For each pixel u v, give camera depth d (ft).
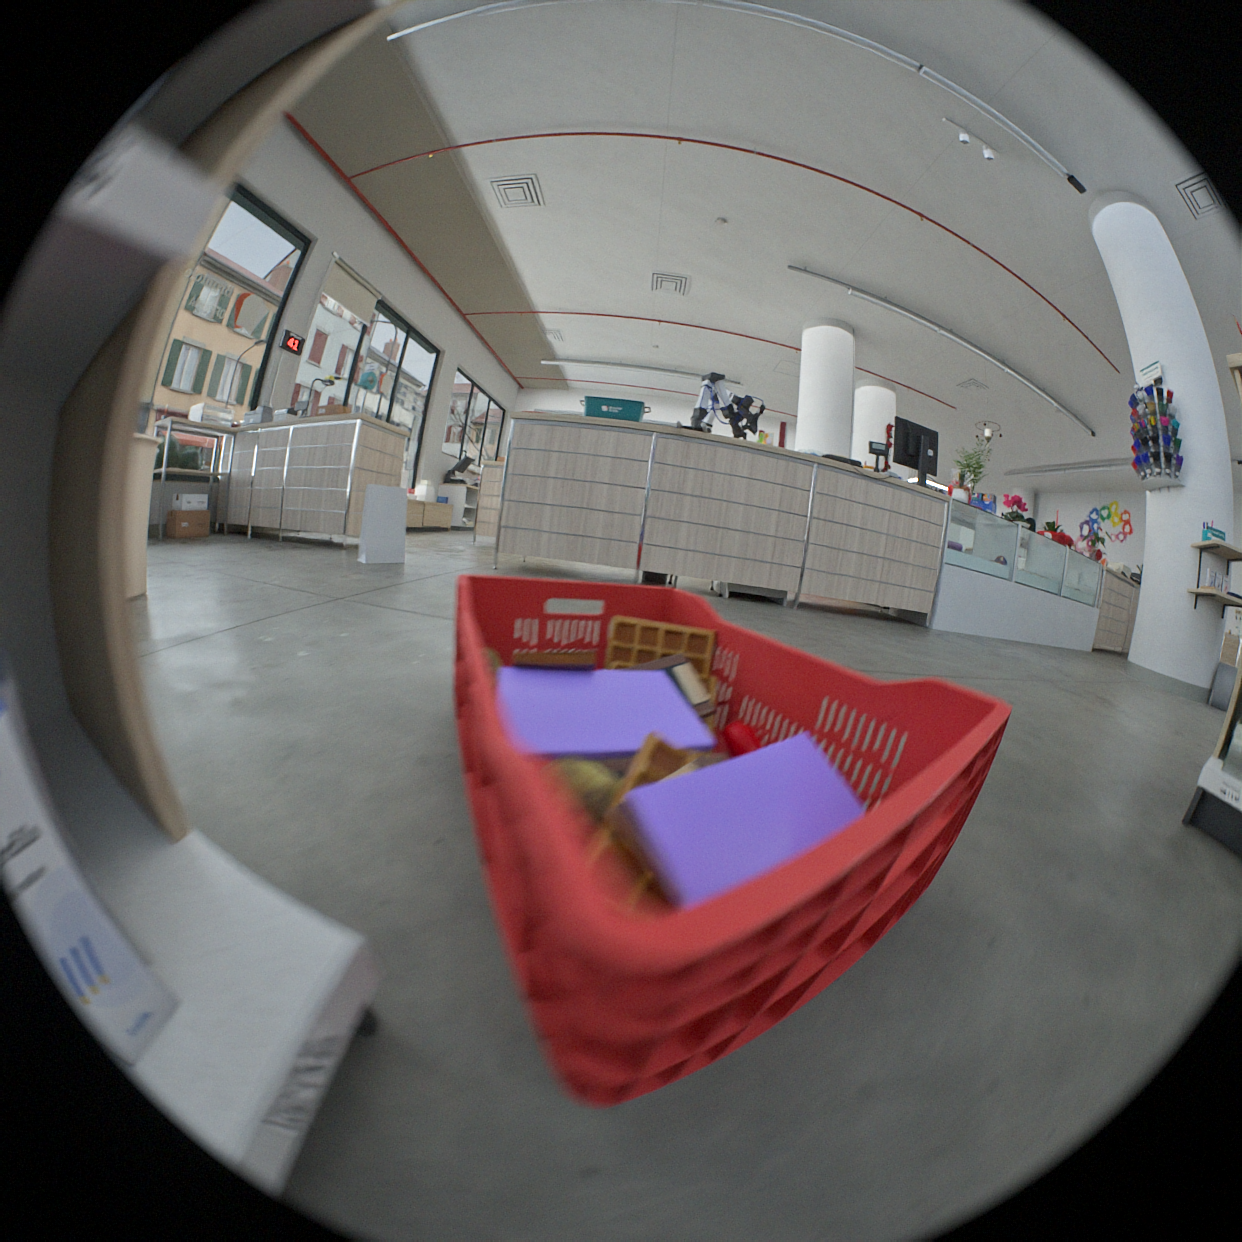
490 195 9.615
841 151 5.903
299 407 7.172
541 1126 0.255
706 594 8.133
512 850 0.461
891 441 21.371
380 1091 0.217
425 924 0.692
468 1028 0.447
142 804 0.265
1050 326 8.521
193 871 0.260
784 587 7.651
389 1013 0.410
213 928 0.201
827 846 0.352
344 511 7.323
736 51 3.215
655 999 0.232
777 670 1.671
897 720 1.147
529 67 3.904
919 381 19.067
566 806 0.393
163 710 0.913
